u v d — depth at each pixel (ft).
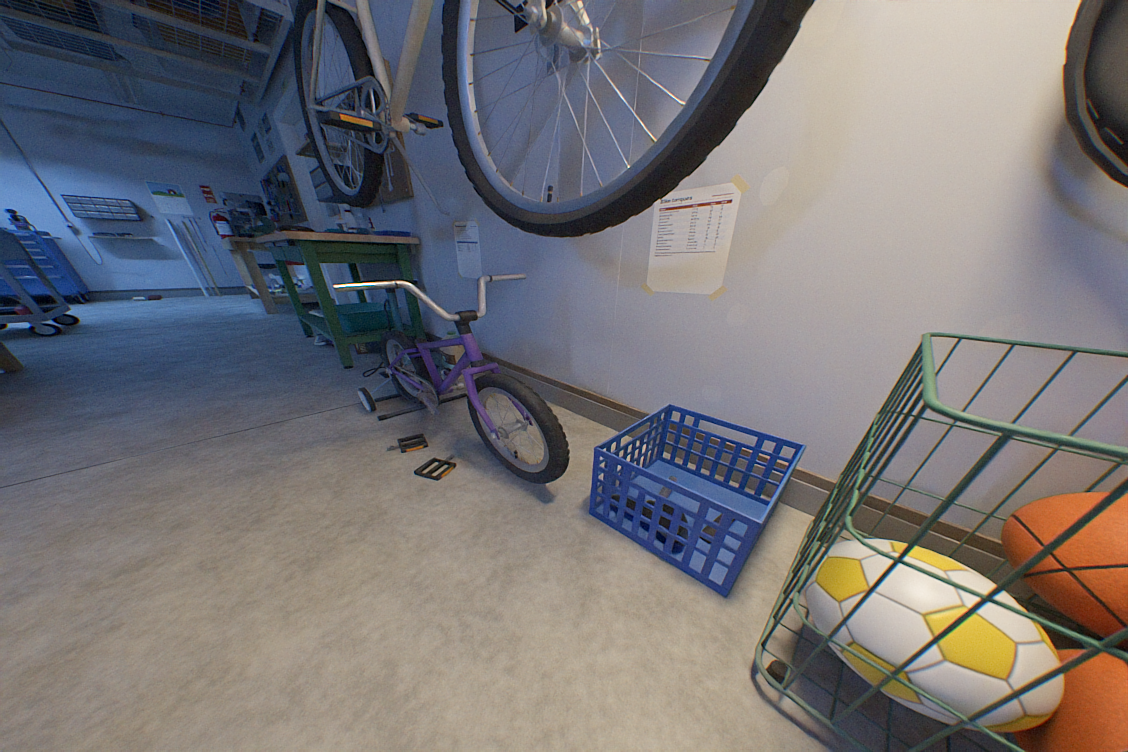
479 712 1.519
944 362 1.794
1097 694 1.096
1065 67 1.222
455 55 2.041
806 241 2.172
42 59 9.772
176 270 14.380
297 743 1.412
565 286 3.825
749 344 2.645
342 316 5.927
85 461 3.252
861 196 1.926
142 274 13.808
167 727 1.452
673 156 1.356
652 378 3.425
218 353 6.753
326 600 1.995
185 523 2.537
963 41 1.526
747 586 2.131
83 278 12.891
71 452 3.390
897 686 1.166
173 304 12.711
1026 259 1.614
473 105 2.157
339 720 1.484
